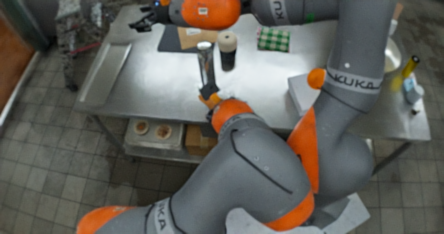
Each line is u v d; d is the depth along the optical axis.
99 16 2.044
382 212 1.732
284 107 1.227
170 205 0.479
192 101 1.251
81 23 1.820
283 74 1.322
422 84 2.297
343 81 0.554
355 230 1.682
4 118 2.183
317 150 0.598
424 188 1.796
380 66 0.527
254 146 0.420
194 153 1.745
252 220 0.946
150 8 0.828
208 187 0.432
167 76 1.328
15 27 2.902
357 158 0.595
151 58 1.392
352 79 0.542
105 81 1.324
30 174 1.902
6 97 2.313
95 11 2.082
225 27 0.678
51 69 2.470
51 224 1.707
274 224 0.447
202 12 0.656
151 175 1.917
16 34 2.822
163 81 1.313
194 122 1.216
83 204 1.796
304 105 1.138
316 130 0.598
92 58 2.515
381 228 1.675
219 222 0.456
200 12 0.659
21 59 2.579
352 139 0.622
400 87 1.279
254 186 0.416
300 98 1.157
